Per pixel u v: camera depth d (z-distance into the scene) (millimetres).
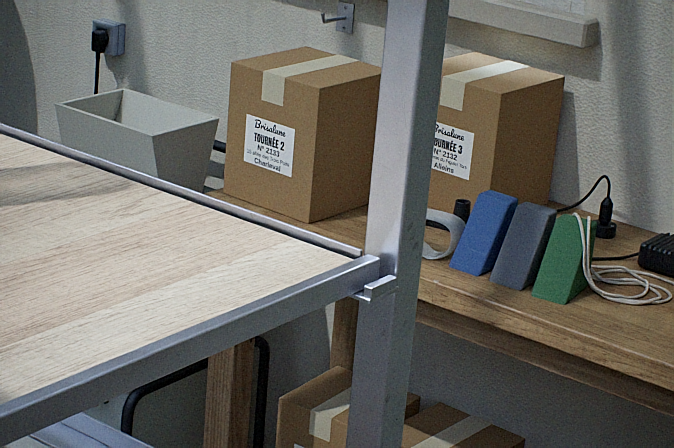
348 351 3177
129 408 2951
